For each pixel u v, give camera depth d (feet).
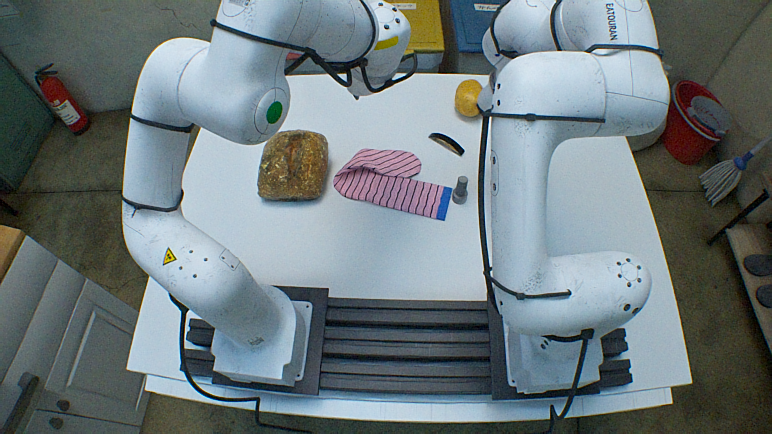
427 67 4.402
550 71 1.005
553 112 1.013
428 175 2.759
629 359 1.905
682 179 5.423
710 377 3.883
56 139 6.609
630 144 5.514
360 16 1.283
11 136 5.758
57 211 5.663
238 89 1.017
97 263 5.122
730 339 4.090
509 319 1.244
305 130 2.750
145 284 4.933
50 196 5.847
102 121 6.727
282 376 1.738
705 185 5.156
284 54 1.082
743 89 4.912
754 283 3.975
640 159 5.650
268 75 1.056
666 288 2.226
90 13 5.004
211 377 2.072
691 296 4.453
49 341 2.695
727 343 4.069
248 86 1.023
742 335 4.095
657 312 2.152
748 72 4.784
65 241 5.344
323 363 2.007
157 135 1.272
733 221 4.286
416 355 2.010
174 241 1.328
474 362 2.098
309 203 2.684
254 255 2.499
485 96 2.077
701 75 5.603
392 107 3.118
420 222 2.570
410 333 2.072
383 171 2.718
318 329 2.084
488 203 2.621
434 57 4.275
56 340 2.775
